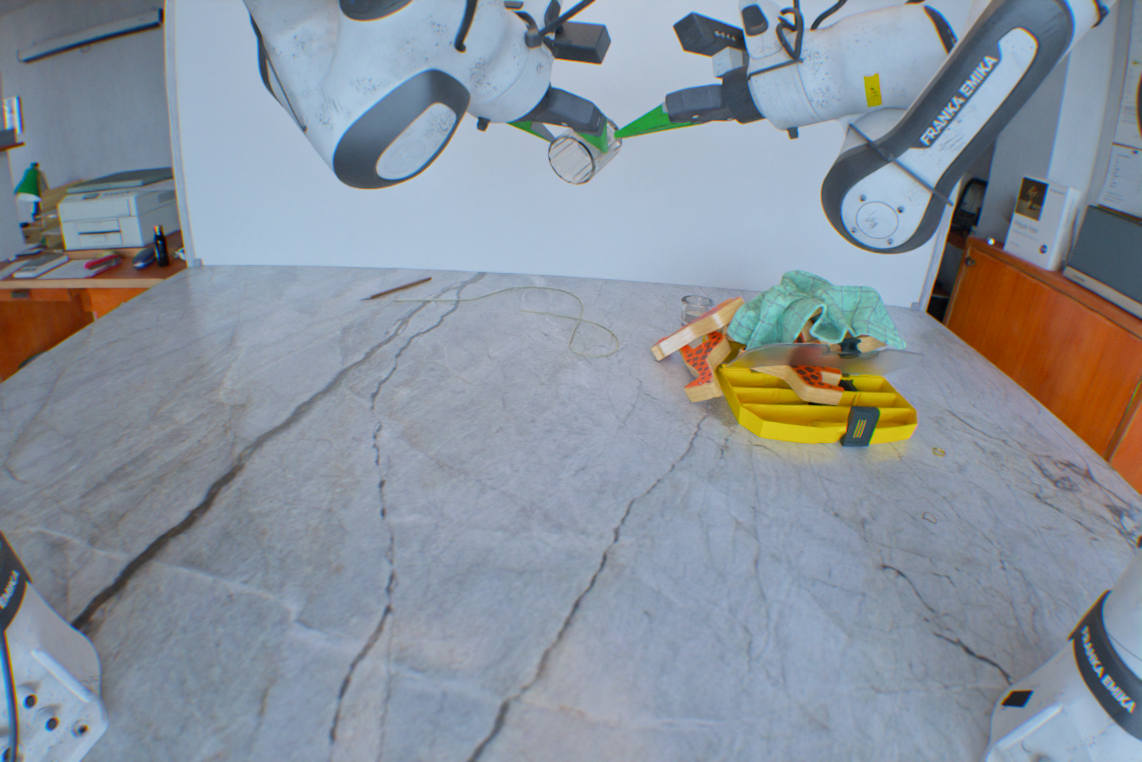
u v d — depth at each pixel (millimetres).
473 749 334
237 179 1141
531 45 379
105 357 775
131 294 1506
